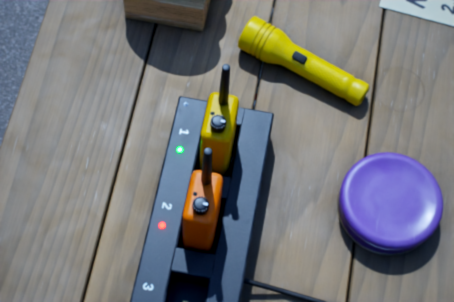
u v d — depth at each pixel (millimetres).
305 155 969
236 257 861
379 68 1023
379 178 925
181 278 871
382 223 902
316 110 994
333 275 910
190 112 929
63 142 962
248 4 1053
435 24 1054
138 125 975
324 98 1002
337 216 939
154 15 1018
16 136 962
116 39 1023
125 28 1030
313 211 940
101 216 926
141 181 946
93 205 931
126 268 903
